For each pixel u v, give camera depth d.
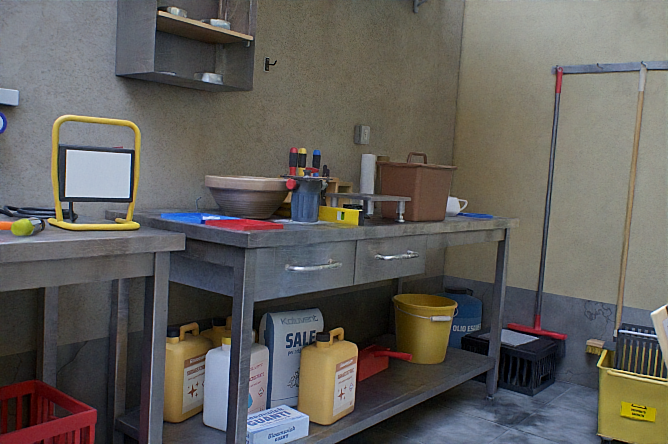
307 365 2.081
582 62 3.236
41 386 1.678
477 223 2.578
